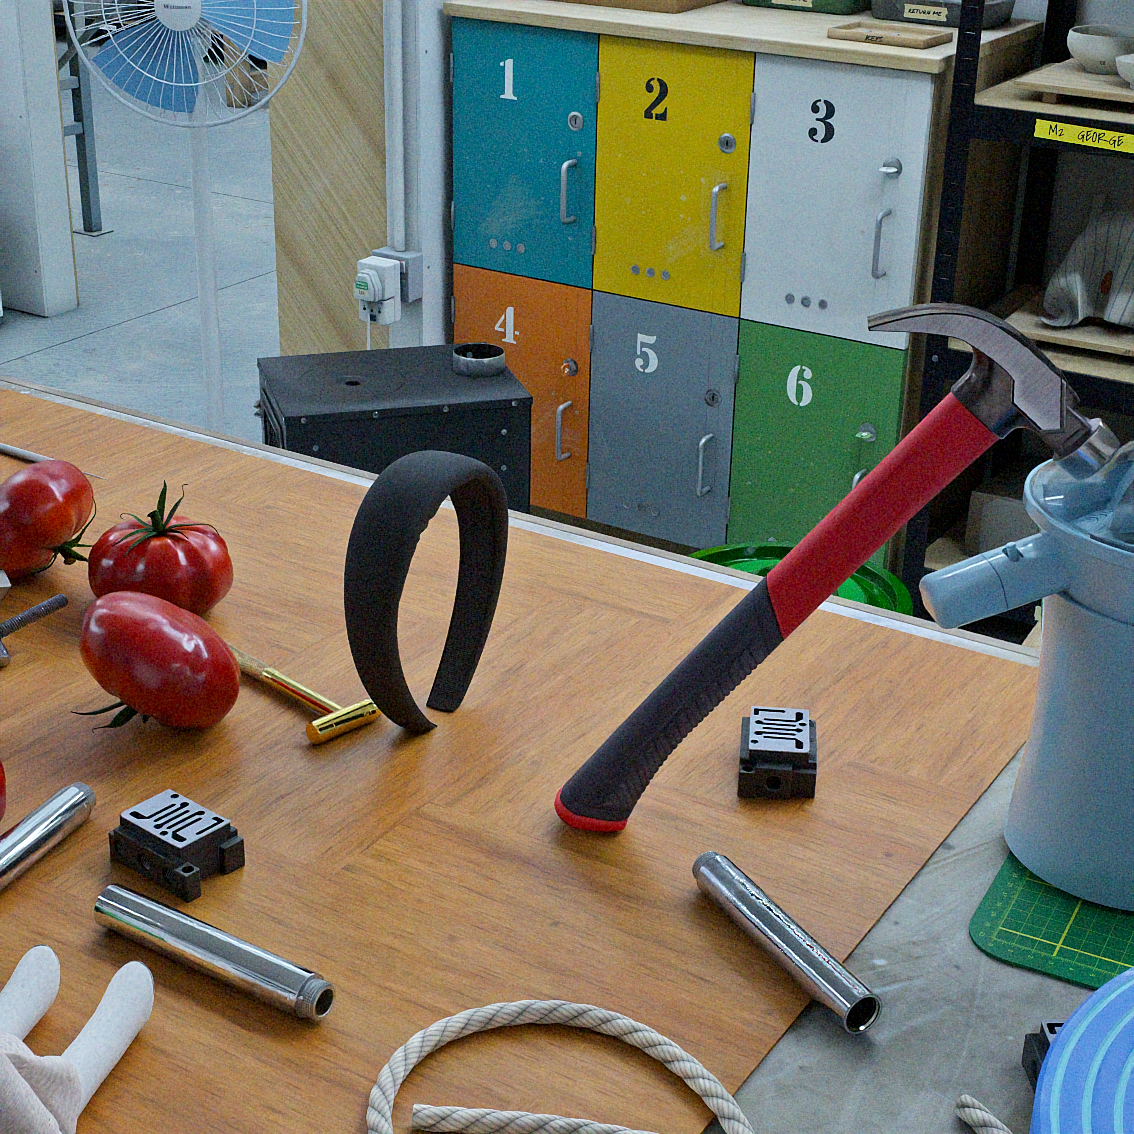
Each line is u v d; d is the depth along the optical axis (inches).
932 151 117.54
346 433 119.09
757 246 124.78
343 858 39.21
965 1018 34.96
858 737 44.25
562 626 49.24
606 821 39.94
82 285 202.26
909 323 35.94
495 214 135.05
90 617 42.77
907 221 118.57
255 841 39.72
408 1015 34.58
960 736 44.39
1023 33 125.21
